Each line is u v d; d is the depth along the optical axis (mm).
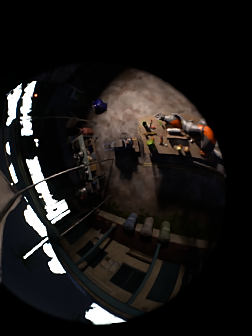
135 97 697
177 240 1250
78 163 2385
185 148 419
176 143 511
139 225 2560
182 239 1143
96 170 2650
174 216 1446
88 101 1433
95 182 2584
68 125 1808
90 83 783
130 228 2205
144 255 2384
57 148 4475
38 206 1207
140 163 1725
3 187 397
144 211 2260
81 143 1858
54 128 3231
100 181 3144
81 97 1028
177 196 1254
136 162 1793
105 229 3998
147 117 591
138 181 2010
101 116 1623
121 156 2015
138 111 951
